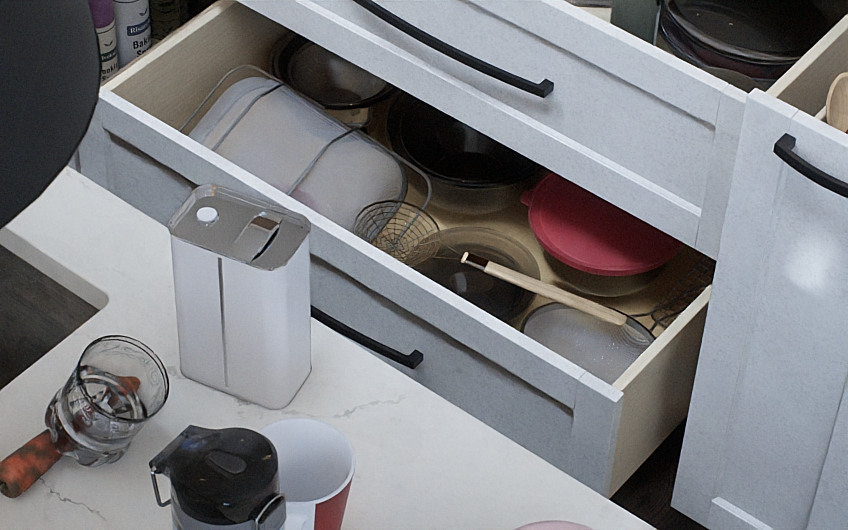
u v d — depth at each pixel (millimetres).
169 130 2821
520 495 1752
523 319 2919
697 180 2582
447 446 1788
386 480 1759
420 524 1727
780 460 2550
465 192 3099
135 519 1722
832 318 2348
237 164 2938
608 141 2649
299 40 3186
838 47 2612
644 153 2617
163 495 1741
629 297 2955
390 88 3095
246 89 3085
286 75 3173
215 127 2976
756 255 2359
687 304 2948
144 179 2930
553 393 2570
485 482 1761
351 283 2739
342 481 1676
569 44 2580
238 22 3104
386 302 2711
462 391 2713
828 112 2355
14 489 1716
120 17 3126
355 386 1833
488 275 2978
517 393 2636
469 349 2649
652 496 2919
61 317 1980
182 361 1823
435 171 3129
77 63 851
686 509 2716
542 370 2558
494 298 2946
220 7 3061
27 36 814
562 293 2832
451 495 1750
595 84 2604
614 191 2682
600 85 2599
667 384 2688
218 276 1718
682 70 2480
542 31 2599
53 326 1986
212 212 1733
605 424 2536
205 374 1817
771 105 2217
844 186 2162
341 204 2883
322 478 1705
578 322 2918
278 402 1804
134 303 1896
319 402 1819
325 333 1877
